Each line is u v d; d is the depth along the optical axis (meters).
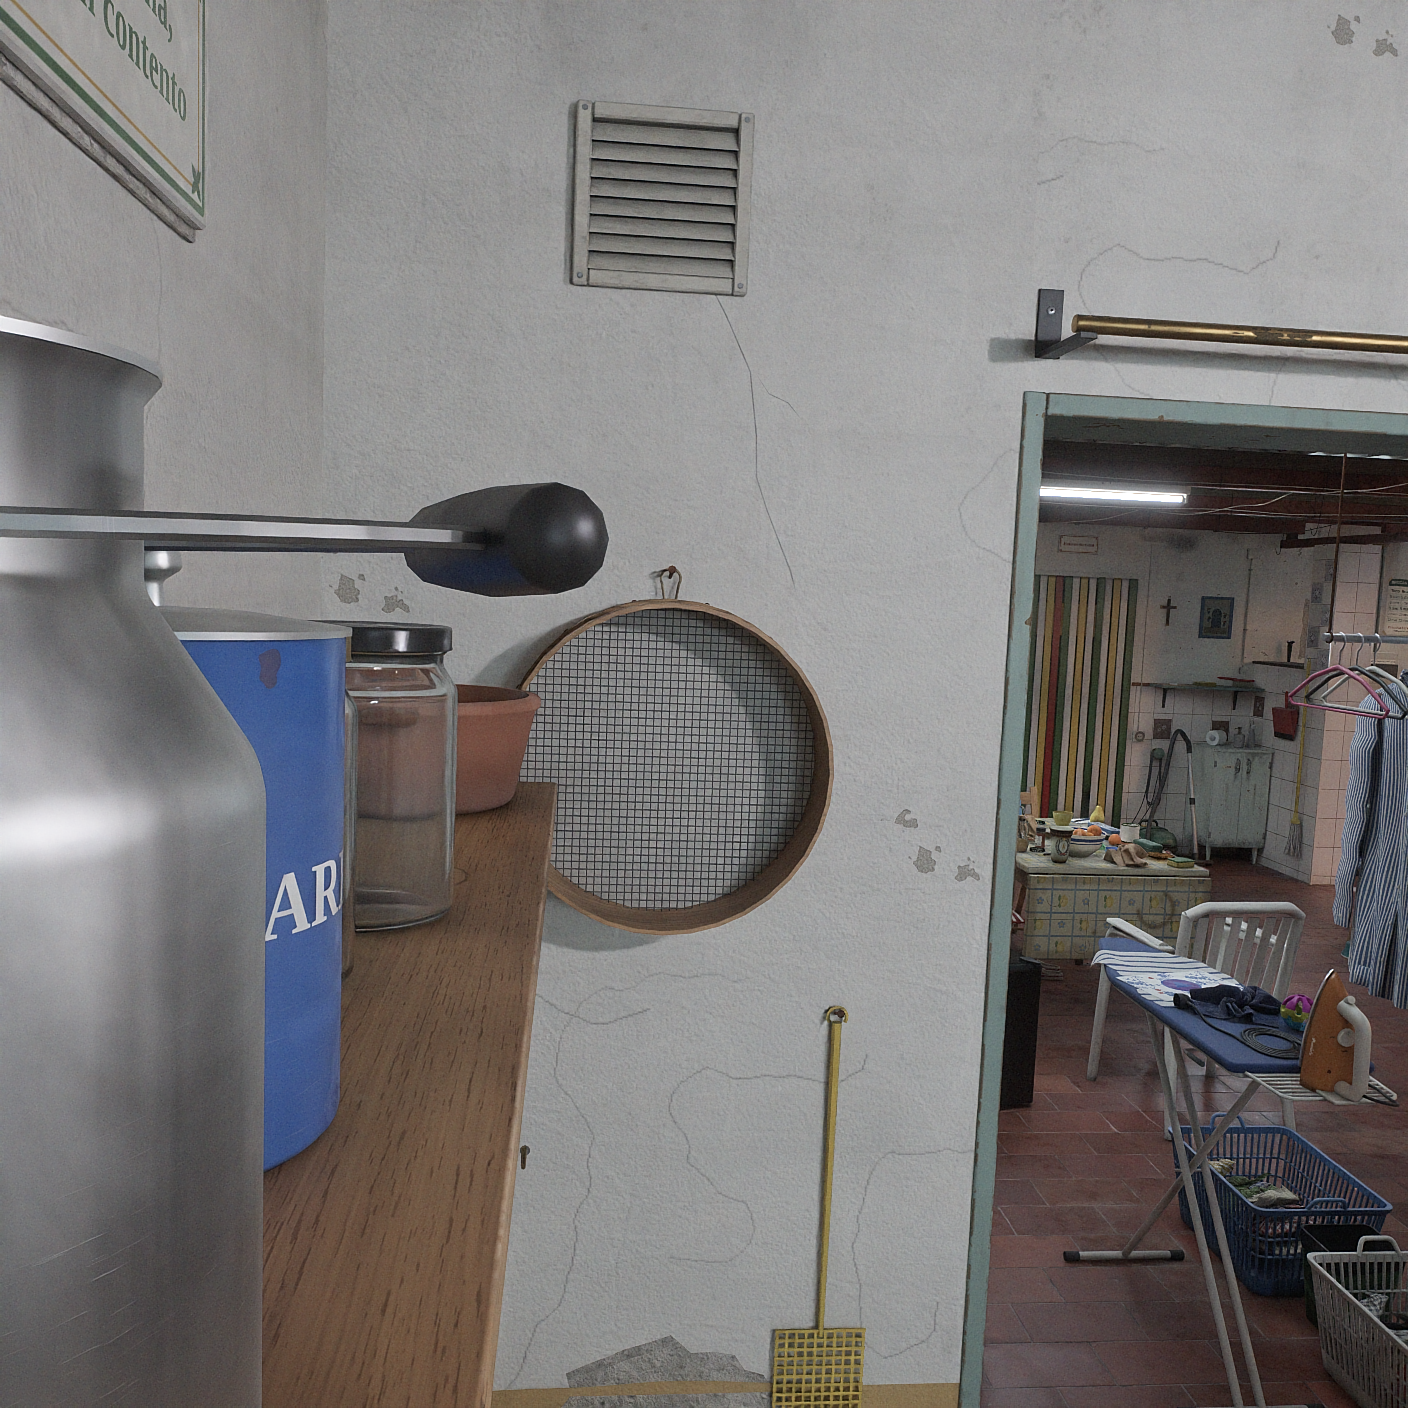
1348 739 8.598
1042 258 1.179
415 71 1.109
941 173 1.162
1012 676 1.211
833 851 1.216
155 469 0.693
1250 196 1.192
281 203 0.955
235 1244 0.213
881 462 1.183
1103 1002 4.851
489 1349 0.277
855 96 1.147
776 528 1.180
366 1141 0.374
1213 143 1.183
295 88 0.988
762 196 1.148
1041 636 9.278
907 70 1.150
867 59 1.145
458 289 1.131
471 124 1.118
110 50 0.577
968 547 1.199
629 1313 1.243
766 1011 1.226
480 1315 0.287
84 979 0.176
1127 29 1.165
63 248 0.563
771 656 1.181
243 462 0.872
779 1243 1.251
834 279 1.162
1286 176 1.193
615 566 1.169
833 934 1.224
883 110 1.151
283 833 0.343
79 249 0.581
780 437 1.172
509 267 1.133
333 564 1.144
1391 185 1.204
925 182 1.161
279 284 0.957
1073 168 1.173
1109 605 9.304
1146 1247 3.643
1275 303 1.204
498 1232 0.325
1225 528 9.214
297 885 0.350
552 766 1.182
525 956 0.566
